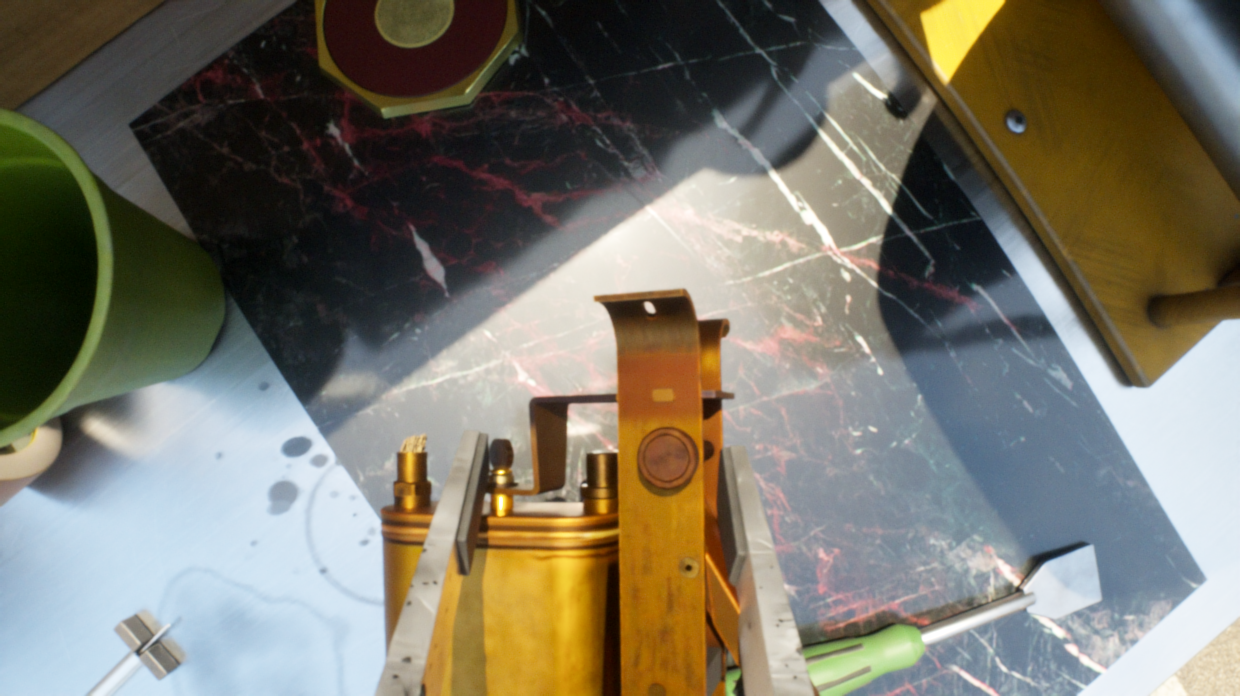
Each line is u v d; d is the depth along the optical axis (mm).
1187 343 311
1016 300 319
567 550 158
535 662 156
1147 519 316
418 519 165
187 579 305
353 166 314
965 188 323
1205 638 316
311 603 306
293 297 310
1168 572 315
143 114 312
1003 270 319
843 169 319
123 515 305
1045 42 316
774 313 315
